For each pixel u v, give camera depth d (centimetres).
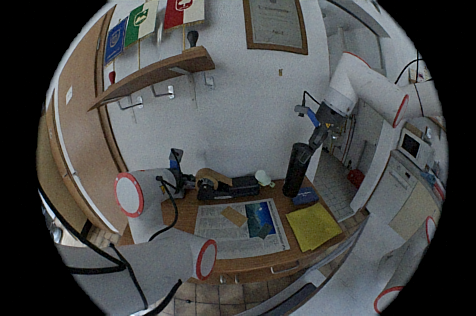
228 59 34.9
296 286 55.8
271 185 57.5
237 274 38.8
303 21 24.9
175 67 22.2
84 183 47.9
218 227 40.6
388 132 62.6
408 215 33.4
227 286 70.4
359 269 15.4
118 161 46.5
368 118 114.8
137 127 42.0
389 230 19.5
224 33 29.4
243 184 51.4
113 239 85.9
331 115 23.1
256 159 55.8
